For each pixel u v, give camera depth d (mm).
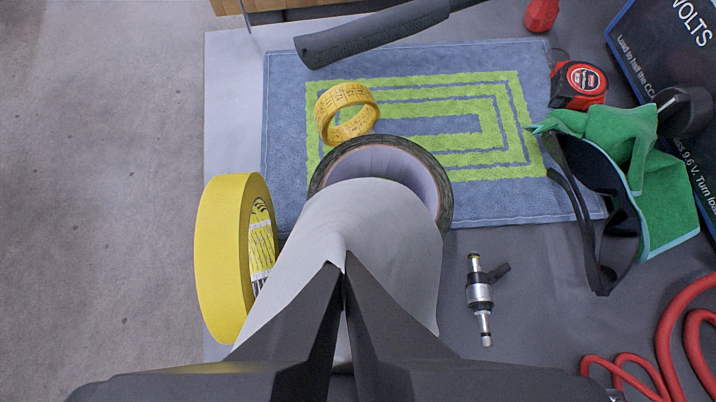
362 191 203
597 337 285
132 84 1483
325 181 268
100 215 1271
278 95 366
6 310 1151
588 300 296
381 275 156
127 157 1357
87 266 1204
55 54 1541
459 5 345
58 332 1127
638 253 286
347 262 113
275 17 512
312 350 73
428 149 343
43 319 1141
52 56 1536
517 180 332
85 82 1486
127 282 1185
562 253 311
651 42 334
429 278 238
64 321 1139
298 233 168
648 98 345
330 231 126
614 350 282
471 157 340
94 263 1208
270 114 358
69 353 1105
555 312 292
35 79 1491
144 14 1628
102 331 1128
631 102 369
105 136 1391
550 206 322
